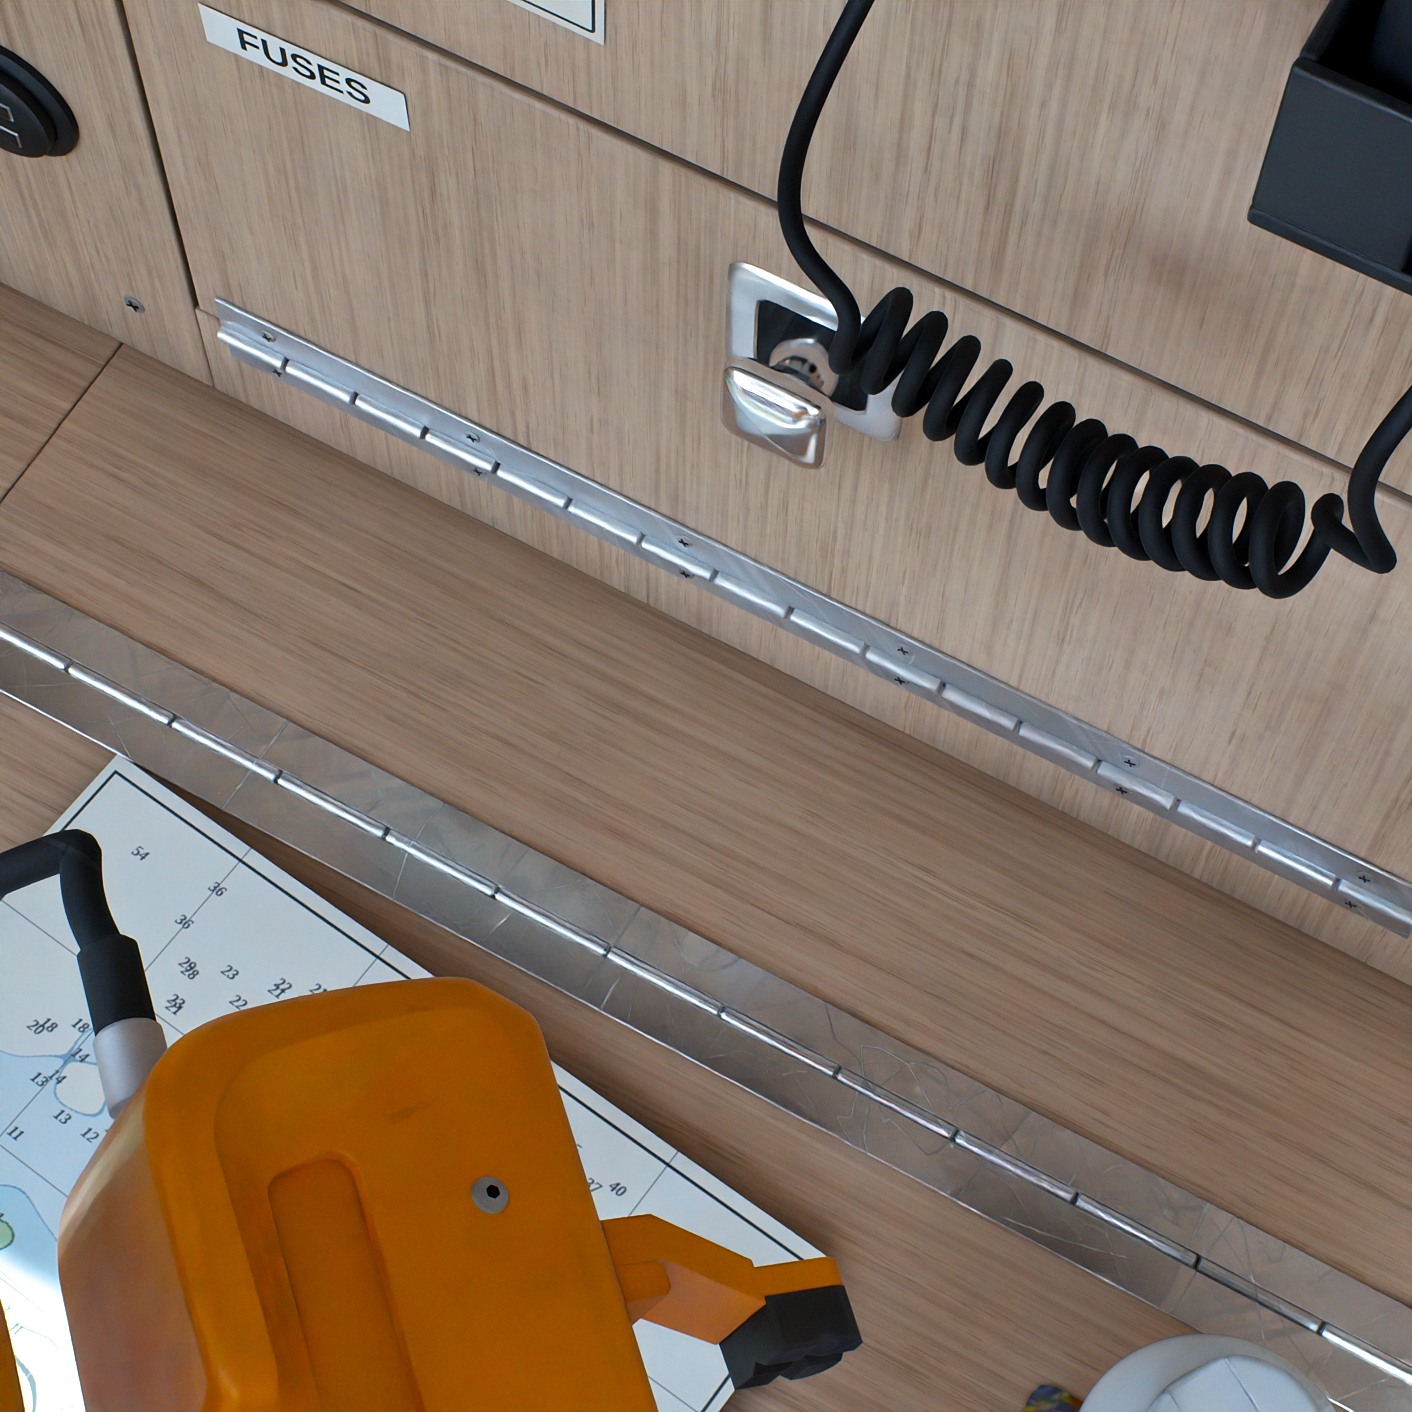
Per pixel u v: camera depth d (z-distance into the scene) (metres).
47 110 0.673
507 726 0.721
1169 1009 0.690
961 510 0.616
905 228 0.544
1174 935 0.699
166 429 0.757
